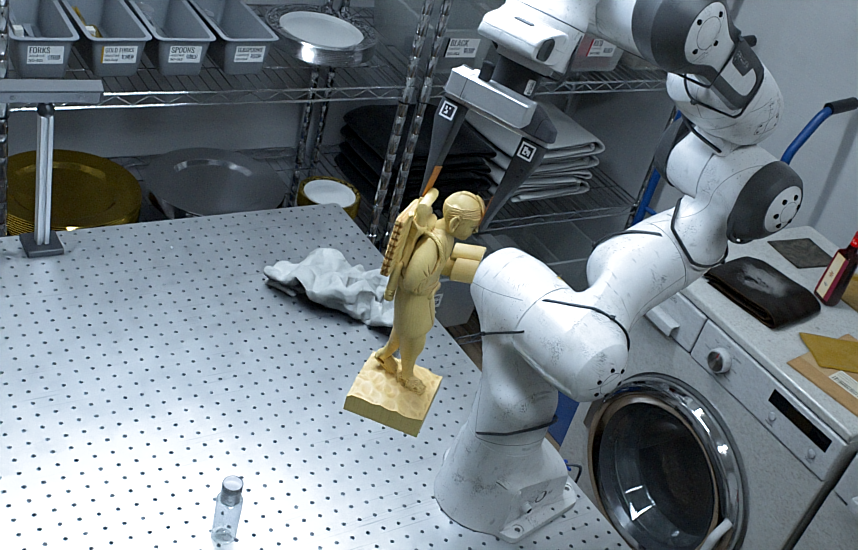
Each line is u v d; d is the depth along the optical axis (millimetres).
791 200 1314
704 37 1010
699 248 1371
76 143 2503
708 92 1157
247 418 1538
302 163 2843
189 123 2633
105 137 2533
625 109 3164
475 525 1460
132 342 1614
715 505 2094
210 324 1696
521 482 1433
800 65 2622
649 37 1011
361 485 1483
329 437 1547
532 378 1379
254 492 1423
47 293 1660
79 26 1951
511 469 1417
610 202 3006
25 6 2078
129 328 1639
